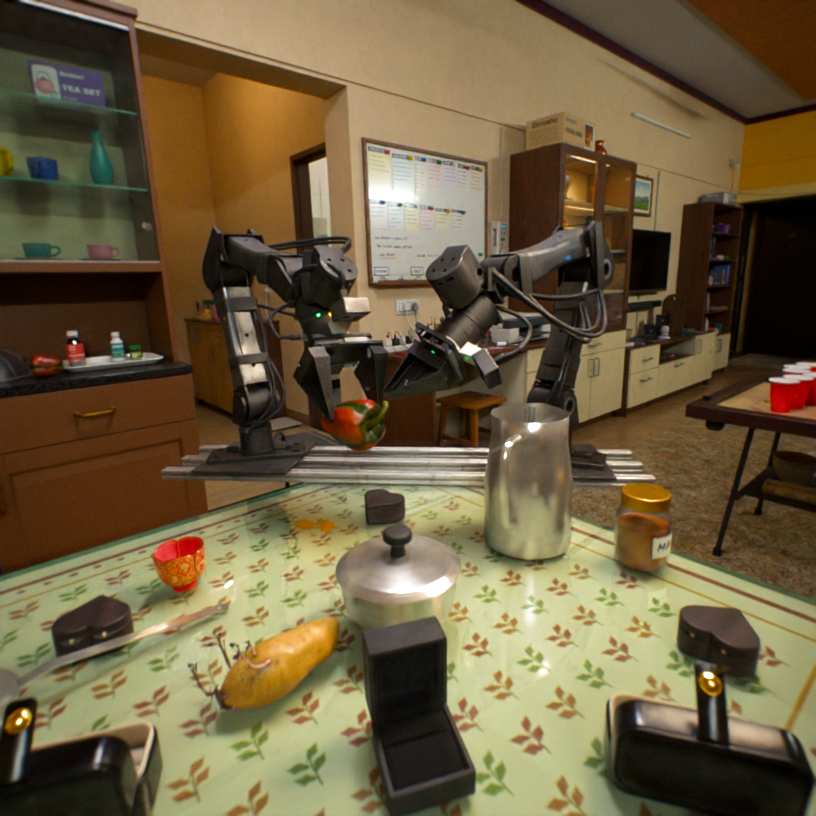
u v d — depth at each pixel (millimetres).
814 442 3460
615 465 971
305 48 2363
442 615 520
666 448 3414
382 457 1093
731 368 6269
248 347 994
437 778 364
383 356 770
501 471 613
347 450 1098
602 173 3474
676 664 503
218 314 1000
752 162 6043
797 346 6860
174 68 4235
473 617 580
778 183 5891
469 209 3225
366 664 406
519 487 662
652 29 3774
